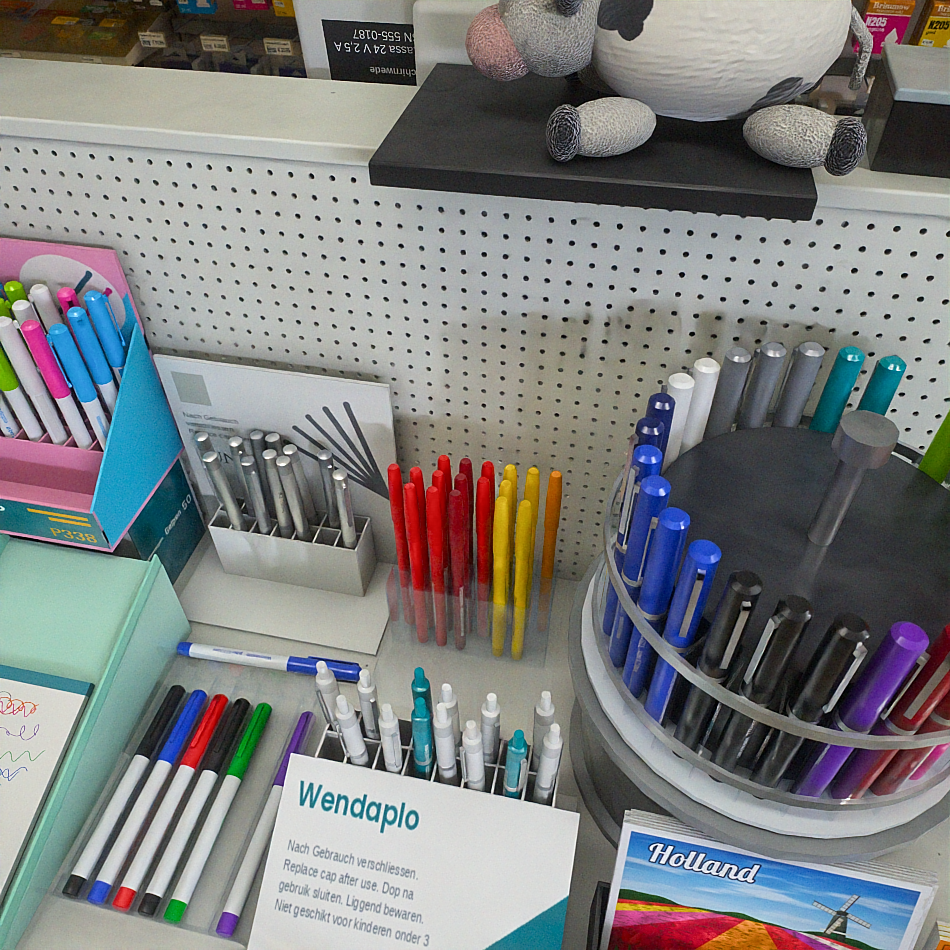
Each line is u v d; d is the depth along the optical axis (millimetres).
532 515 520
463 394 536
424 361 523
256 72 1917
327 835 451
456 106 435
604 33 367
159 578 558
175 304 535
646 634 359
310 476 603
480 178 379
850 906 401
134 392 548
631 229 430
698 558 316
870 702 313
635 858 418
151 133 449
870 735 320
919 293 420
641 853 416
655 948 437
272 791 513
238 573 649
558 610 628
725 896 415
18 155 480
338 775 459
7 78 508
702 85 362
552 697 574
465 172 379
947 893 478
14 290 521
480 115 426
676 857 412
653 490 343
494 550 509
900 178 395
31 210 506
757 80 358
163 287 527
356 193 450
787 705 338
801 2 342
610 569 384
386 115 459
